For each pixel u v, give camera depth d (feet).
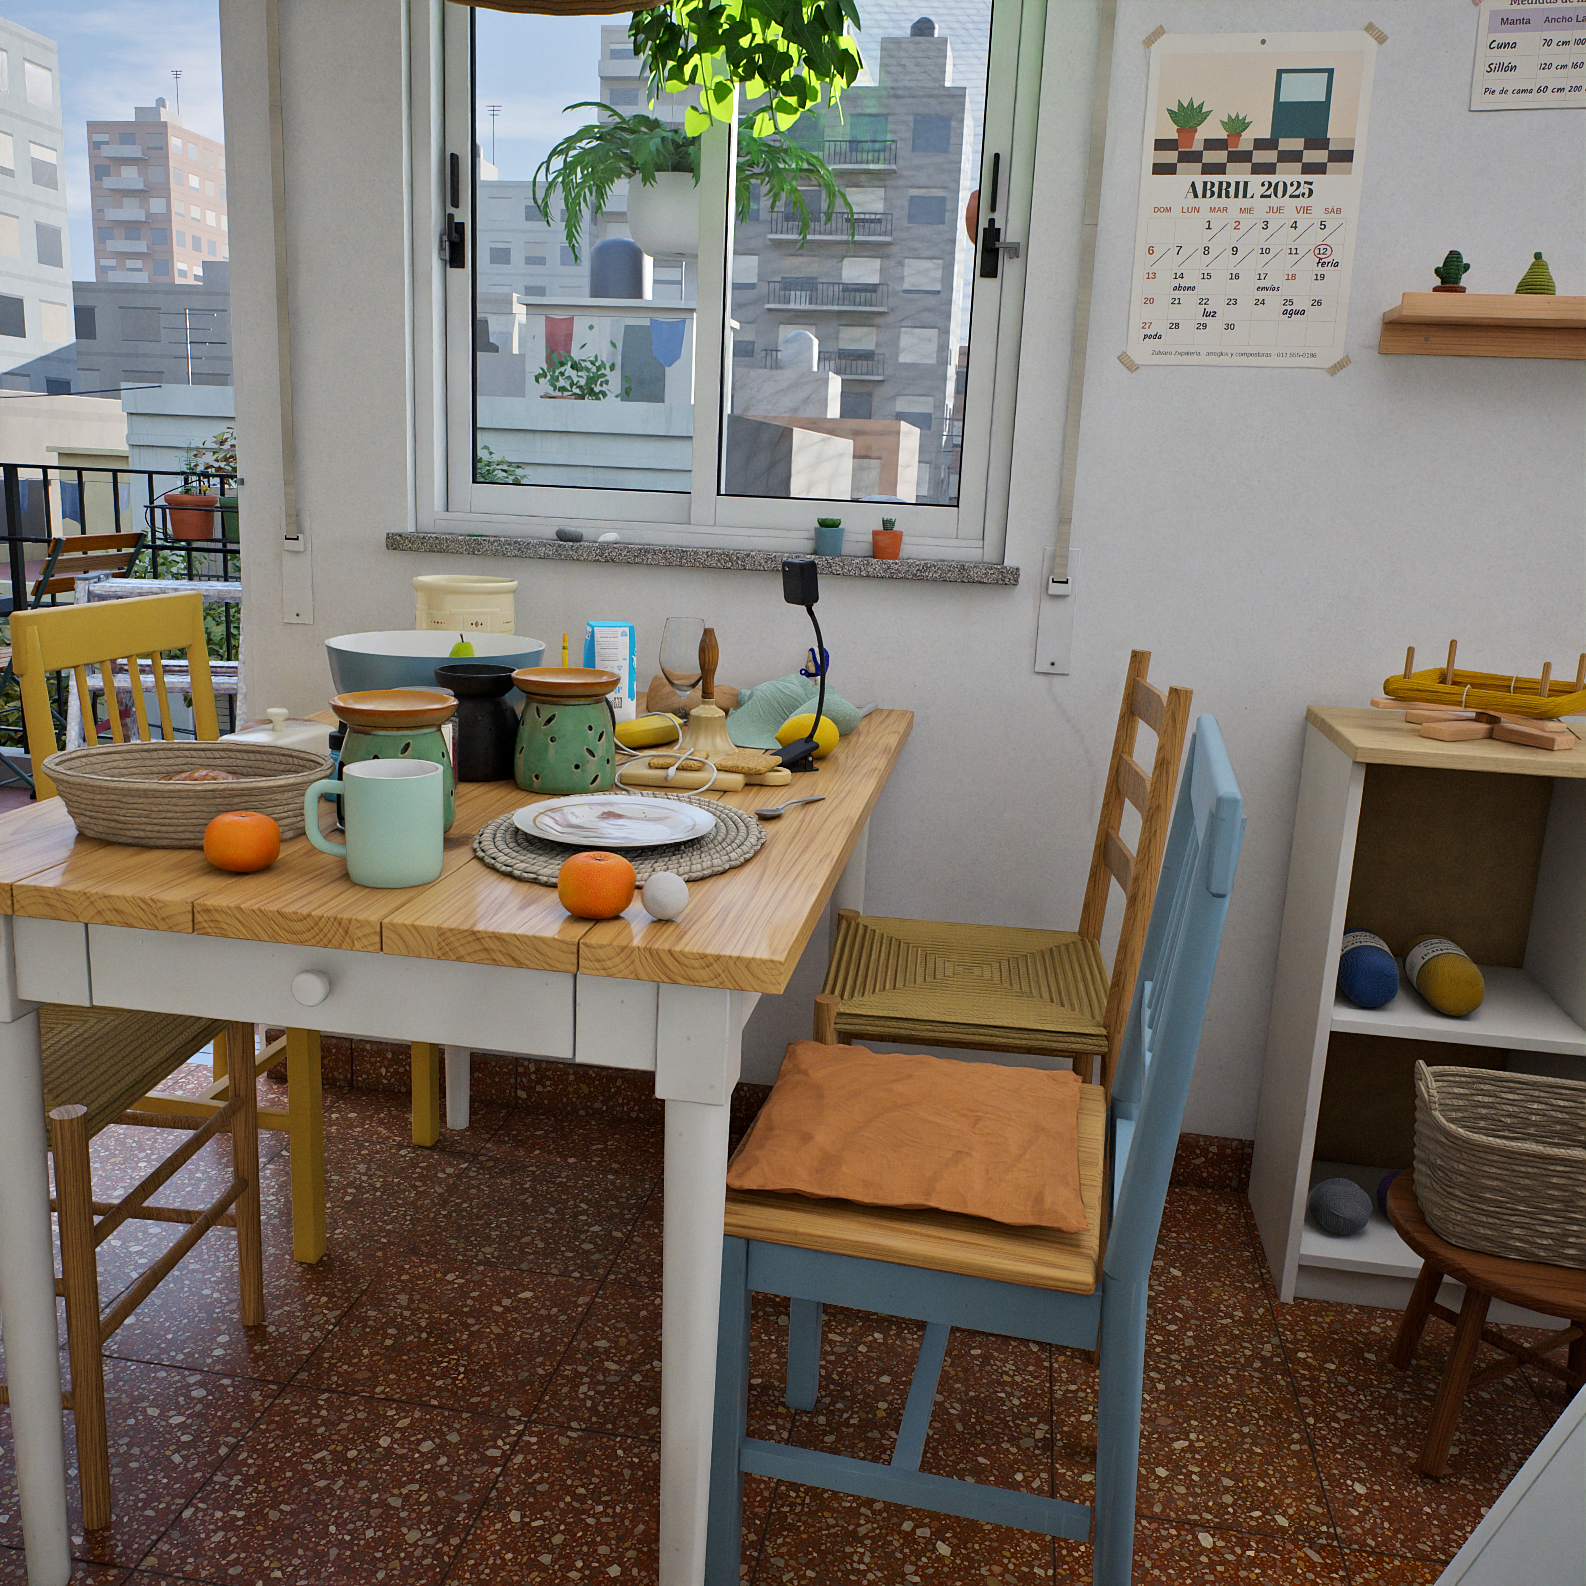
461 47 7.267
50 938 4.051
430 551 7.491
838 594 7.280
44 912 3.807
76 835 4.293
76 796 4.167
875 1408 5.678
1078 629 7.115
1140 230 6.681
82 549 13.043
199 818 4.153
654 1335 6.089
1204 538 6.924
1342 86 6.415
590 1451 5.357
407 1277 6.434
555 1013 3.834
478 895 3.886
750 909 3.871
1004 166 6.834
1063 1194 4.175
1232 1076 7.463
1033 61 6.692
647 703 6.929
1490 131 6.357
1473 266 6.481
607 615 7.508
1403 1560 4.994
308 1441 5.342
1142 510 6.945
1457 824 6.936
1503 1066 7.144
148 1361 5.764
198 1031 5.342
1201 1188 7.585
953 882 7.497
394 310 7.358
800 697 6.437
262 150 7.299
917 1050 7.728
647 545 7.392
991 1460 5.408
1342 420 6.709
